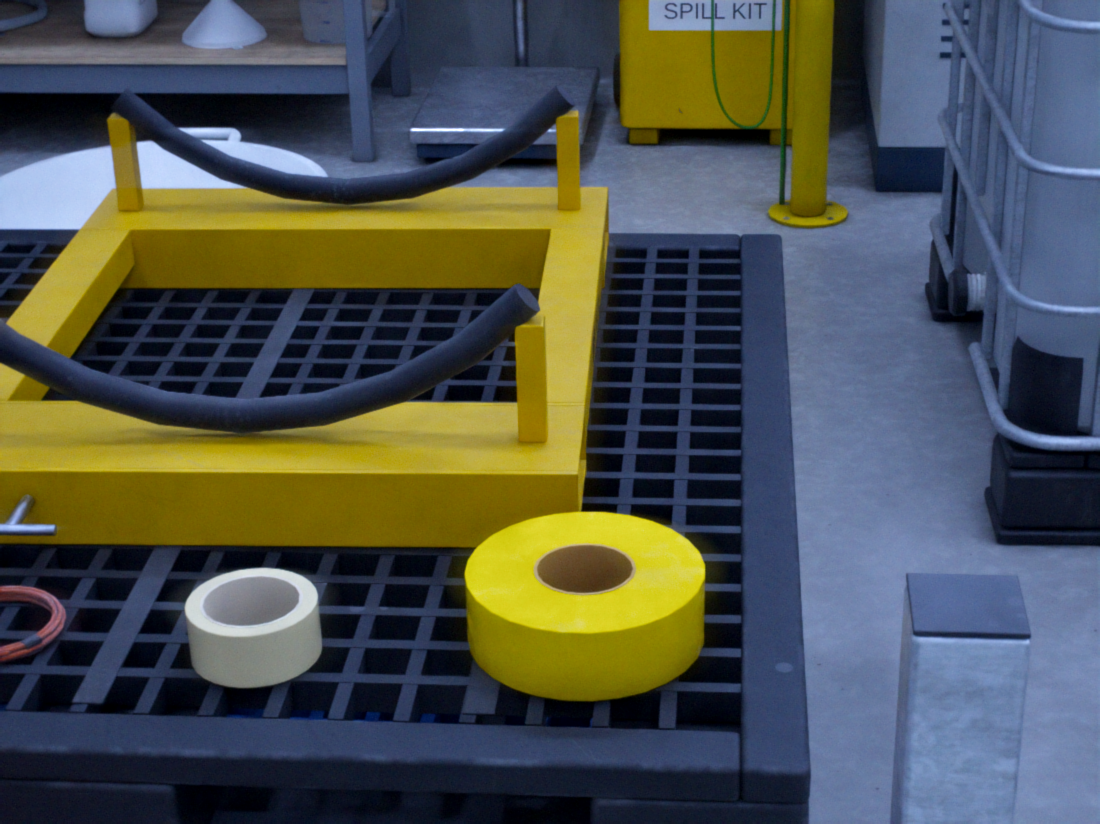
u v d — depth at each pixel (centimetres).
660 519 183.8
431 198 238.7
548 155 461.6
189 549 177.5
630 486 186.6
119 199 236.4
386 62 528.6
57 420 184.9
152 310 228.8
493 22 521.1
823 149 421.6
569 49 522.3
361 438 179.9
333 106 513.4
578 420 182.2
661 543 163.5
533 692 154.8
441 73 501.7
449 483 173.7
